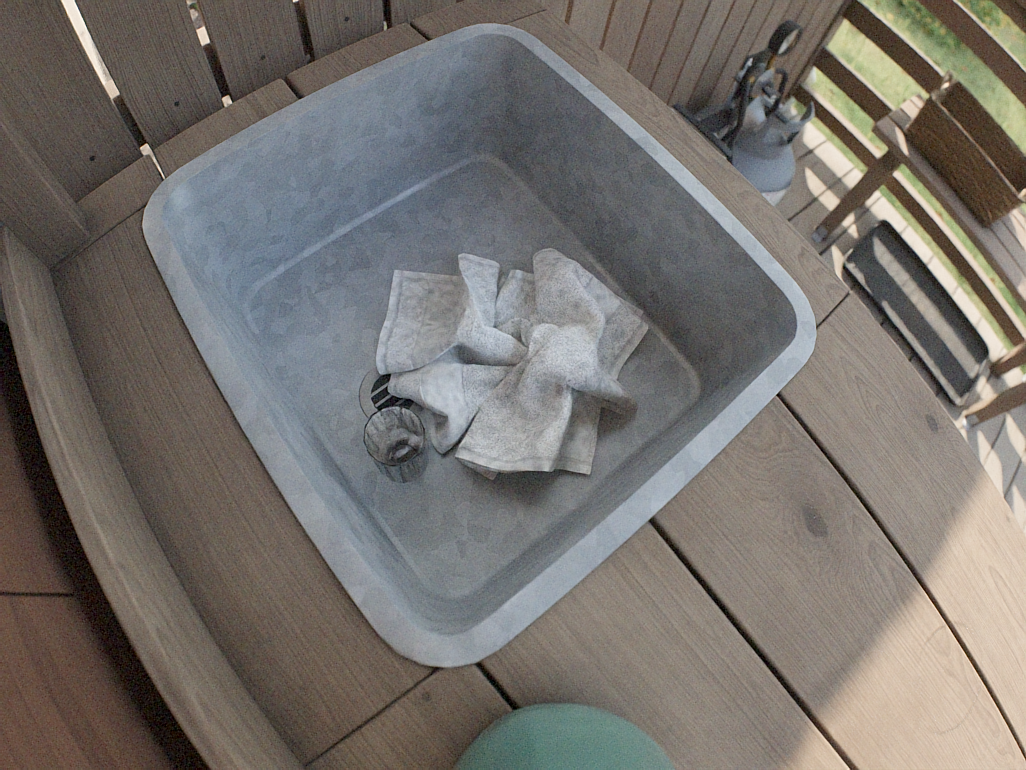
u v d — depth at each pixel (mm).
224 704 243
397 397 521
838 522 361
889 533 364
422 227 588
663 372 565
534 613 317
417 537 482
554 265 532
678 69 1080
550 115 517
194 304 354
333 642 299
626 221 524
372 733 283
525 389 484
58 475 241
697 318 521
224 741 216
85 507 238
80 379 317
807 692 318
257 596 301
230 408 334
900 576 353
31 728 146
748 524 353
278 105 427
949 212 1125
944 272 1628
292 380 514
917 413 402
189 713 214
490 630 310
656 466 380
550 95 499
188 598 291
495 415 505
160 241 367
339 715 284
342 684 291
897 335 1495
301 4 460
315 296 546
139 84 397
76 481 242
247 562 307
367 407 514
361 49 461
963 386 1469
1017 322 1434
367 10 515
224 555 306
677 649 321
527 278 563
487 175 623
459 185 613
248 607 298
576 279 515
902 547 361
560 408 473
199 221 428
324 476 391
